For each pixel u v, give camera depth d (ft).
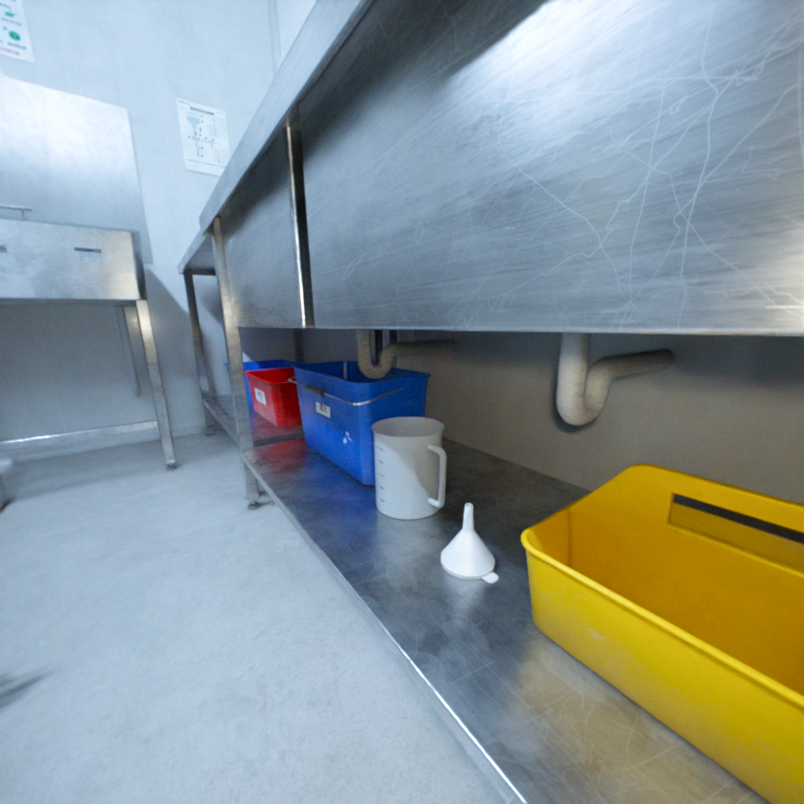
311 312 1.917
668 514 1.337
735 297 0.508
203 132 5.732
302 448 3.630
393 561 1.898
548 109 0.681
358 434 2.672
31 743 1.659
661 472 1.327
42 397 5.207
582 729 1.108
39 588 2.643
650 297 0.592
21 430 5.142
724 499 1.190
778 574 1.112
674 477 1.296
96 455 5.346
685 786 0.970
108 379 5.608
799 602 1.084
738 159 0.485
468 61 0.809
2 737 1.686
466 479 2.864
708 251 0.524
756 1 0.451
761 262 0.482
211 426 6.233
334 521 2.289
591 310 0.672
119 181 5.262
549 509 2.393
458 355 3.707
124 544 3.159
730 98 0.483
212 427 6.573
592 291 0.665
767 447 1.920
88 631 2.264
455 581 1.746
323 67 1.300
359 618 2.331
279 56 6.093
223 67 5.737
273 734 1.681
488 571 1.777
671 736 1.086
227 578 2.717
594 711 1.158
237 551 3.037
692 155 0.523
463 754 1.592
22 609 2.449
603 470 2.658
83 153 4.996
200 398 6.401
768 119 0.458
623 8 0.563
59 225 3.723
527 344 3.021
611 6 0.575
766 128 0.461
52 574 2.790
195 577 2.733
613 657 1.198
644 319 0.604
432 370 4.083
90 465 4.965
